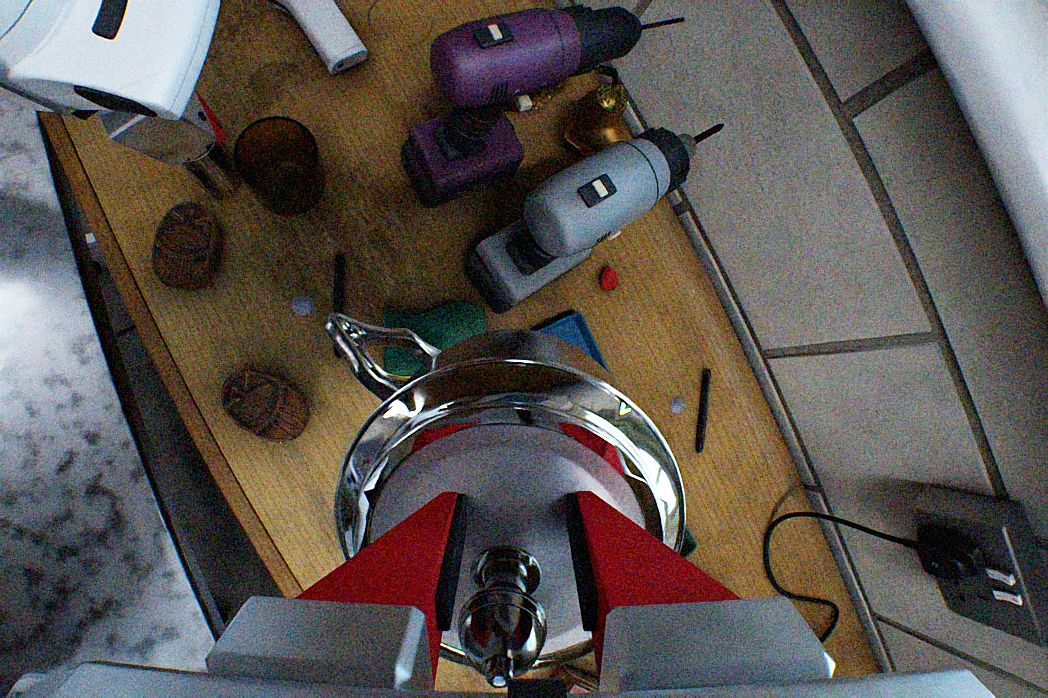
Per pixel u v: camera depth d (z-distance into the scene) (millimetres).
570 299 541
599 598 65
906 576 510
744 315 581
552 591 96
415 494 99
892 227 363
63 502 490
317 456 456
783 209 450
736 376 592
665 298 574
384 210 496
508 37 303
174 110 184
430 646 62
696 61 451
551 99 556
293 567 440
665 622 51
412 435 96
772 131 417
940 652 508
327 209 481
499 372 102
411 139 458
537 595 96
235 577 1175
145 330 425
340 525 112
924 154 312
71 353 507
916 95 298
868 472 500
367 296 484
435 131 436
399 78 514
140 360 1166
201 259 414
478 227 521
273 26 482
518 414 94
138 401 1155
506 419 95
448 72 308
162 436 1163
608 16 341
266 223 464
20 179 507
